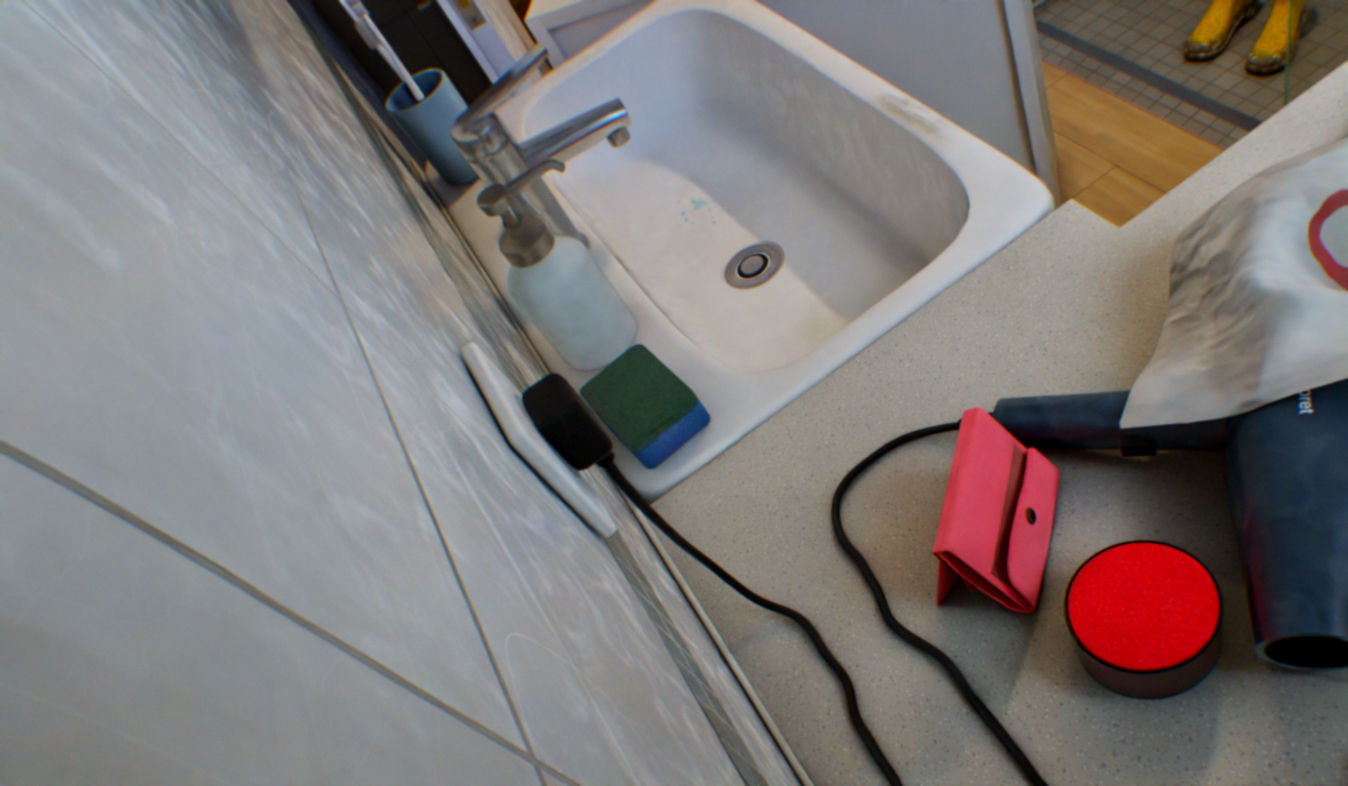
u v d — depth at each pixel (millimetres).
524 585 292
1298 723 499
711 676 525
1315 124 720
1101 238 729
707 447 746
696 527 705
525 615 271
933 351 723
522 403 487
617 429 742
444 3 1182
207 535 144
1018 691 556
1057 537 603
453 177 1080
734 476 720
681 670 445
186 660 119
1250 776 492
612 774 245
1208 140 2010
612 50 1163
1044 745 535
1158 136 2065
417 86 1051
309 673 144
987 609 591
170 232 220
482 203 730
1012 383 681
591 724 258
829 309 992
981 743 547
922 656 588
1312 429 495
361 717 149
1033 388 673
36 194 174
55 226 171
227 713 120
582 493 469
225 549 146
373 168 718
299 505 182
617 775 249
